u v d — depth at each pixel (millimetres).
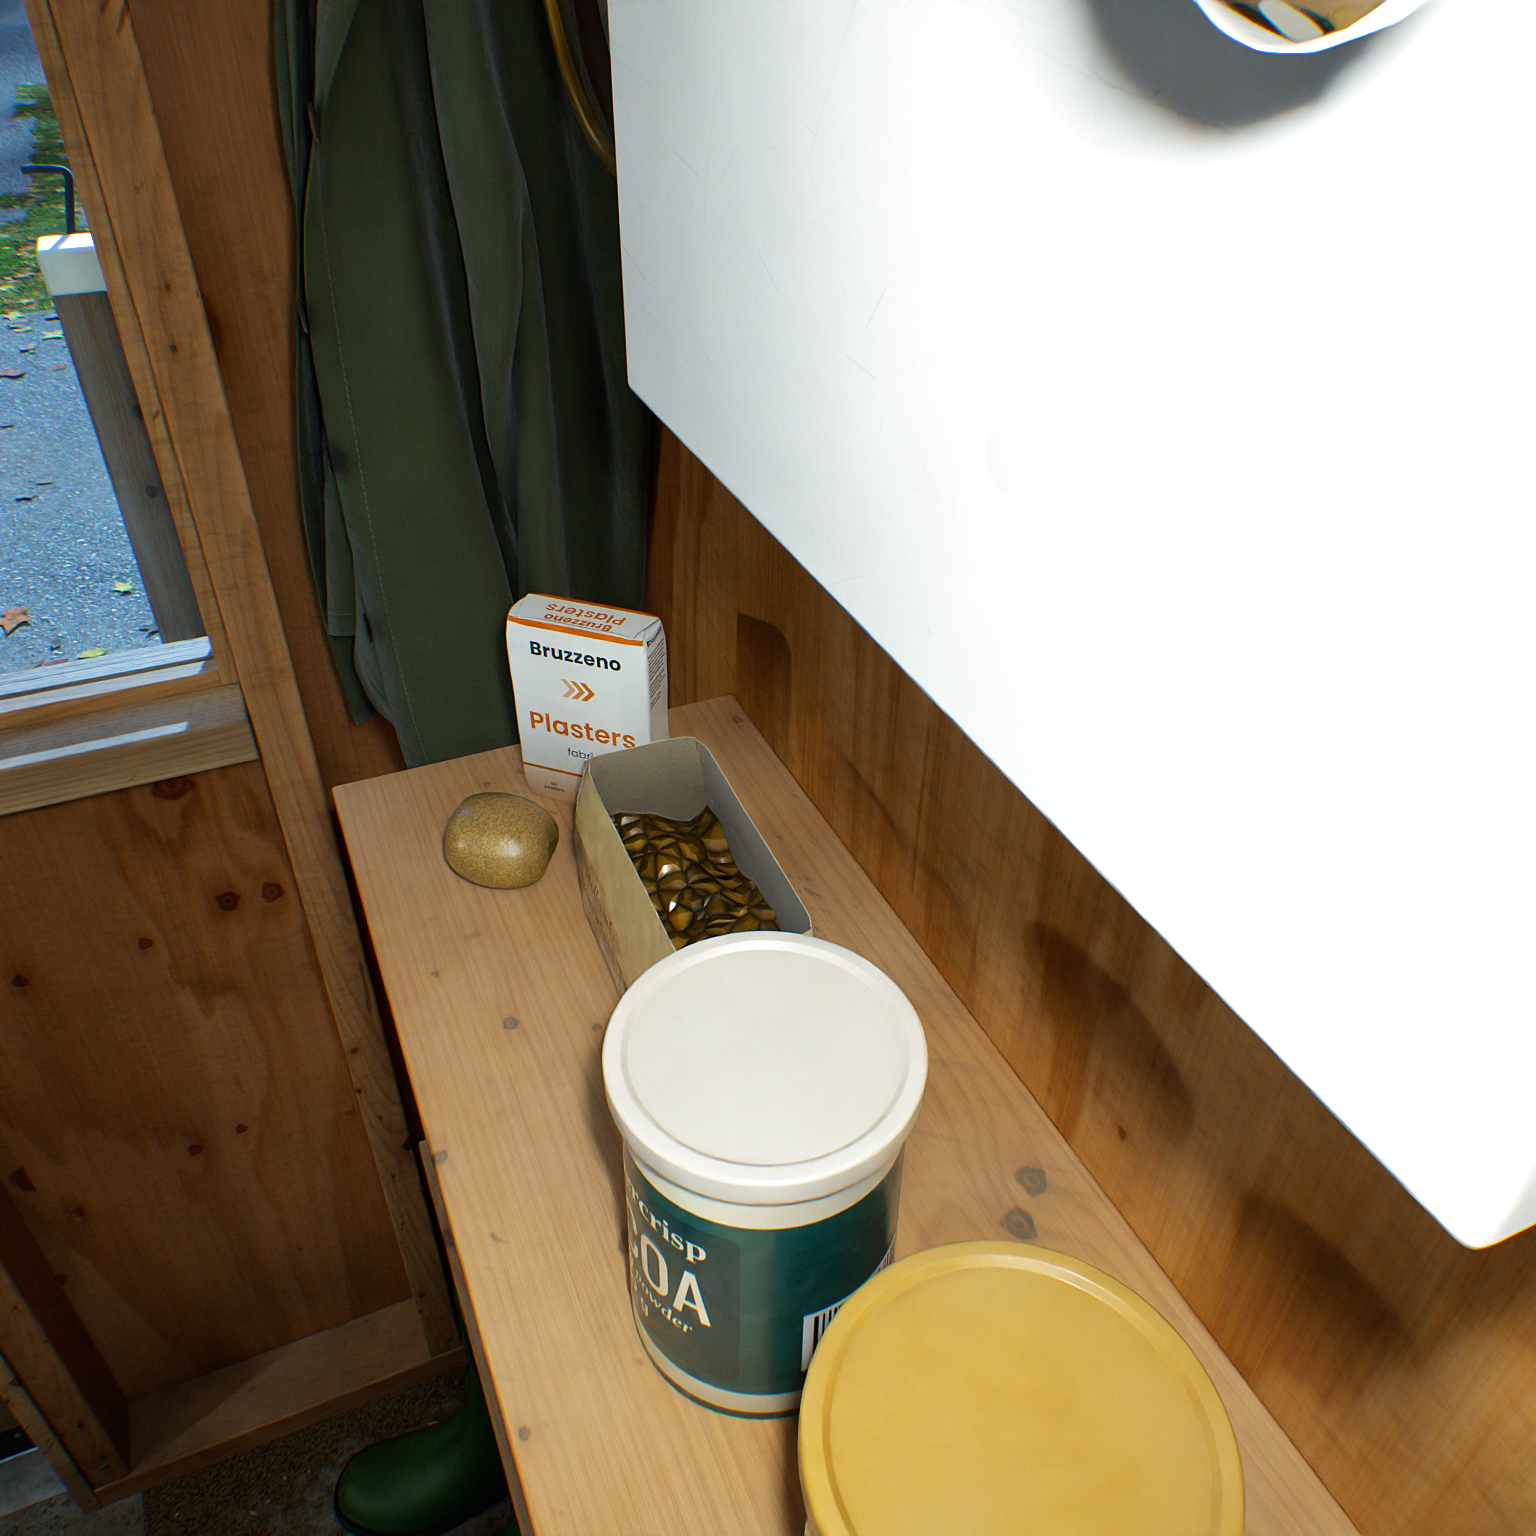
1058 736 190
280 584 978
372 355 669
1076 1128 470
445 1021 520
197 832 1068
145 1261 1323
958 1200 456
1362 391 125
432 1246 1367
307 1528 1367
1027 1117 486
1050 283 167
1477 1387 314
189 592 1662
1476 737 123
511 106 663
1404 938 137
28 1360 1211
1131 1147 438
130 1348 1387
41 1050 1125
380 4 598
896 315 205
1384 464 125
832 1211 336
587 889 545
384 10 600
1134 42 143
